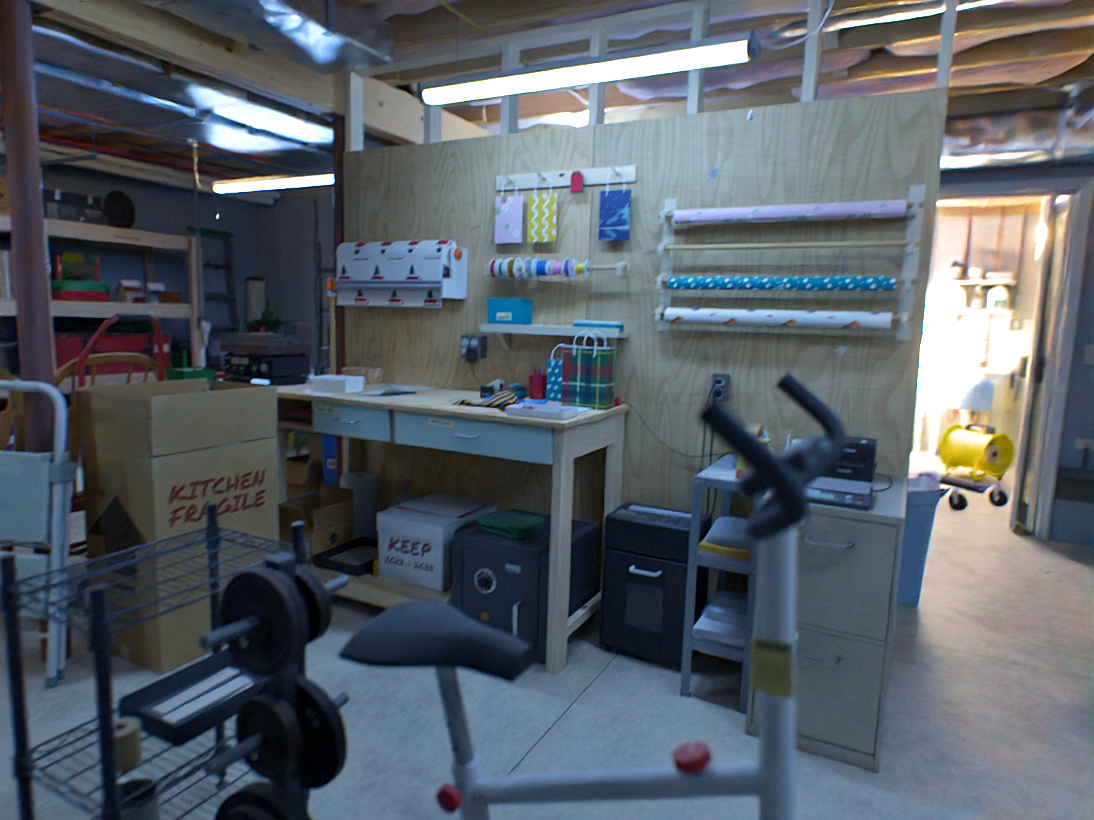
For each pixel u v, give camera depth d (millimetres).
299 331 4766
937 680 2484
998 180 4123
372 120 3529
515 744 2040
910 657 2651
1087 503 4087
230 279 6735
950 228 6899
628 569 2529
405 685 2345
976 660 2643
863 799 1848
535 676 2429
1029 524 4276
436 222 3160
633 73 2183
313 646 2597
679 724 2166
